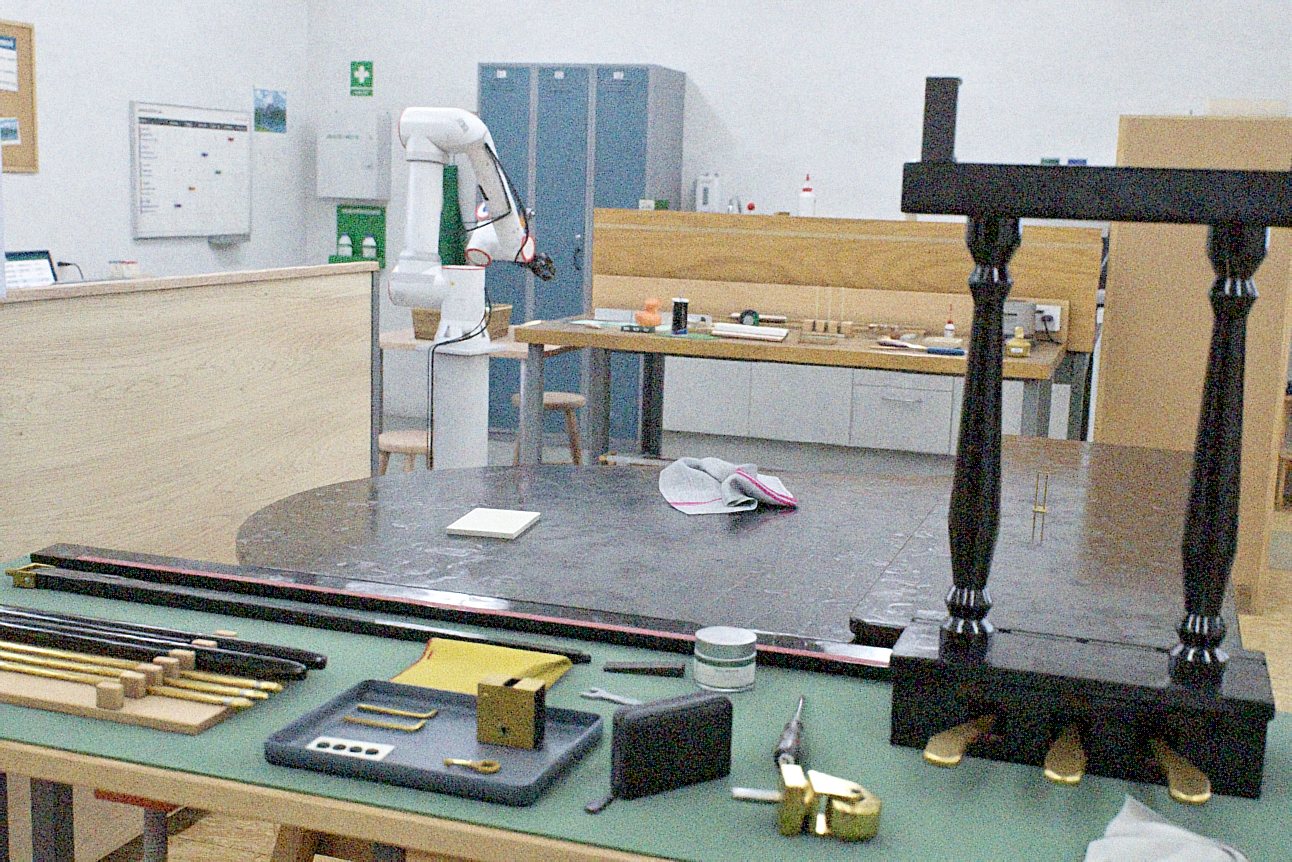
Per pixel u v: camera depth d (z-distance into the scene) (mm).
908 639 1471
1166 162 4740
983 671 1397
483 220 4192
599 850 1202
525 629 1753
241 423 3050
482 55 7829
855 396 6849
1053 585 1984
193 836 2983
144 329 2735
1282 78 6634
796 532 2358
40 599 1831
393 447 4852
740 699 1557
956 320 4868
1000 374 1405
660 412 5964
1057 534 2283
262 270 3078
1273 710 1320
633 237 5225
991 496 1414
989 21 6997
